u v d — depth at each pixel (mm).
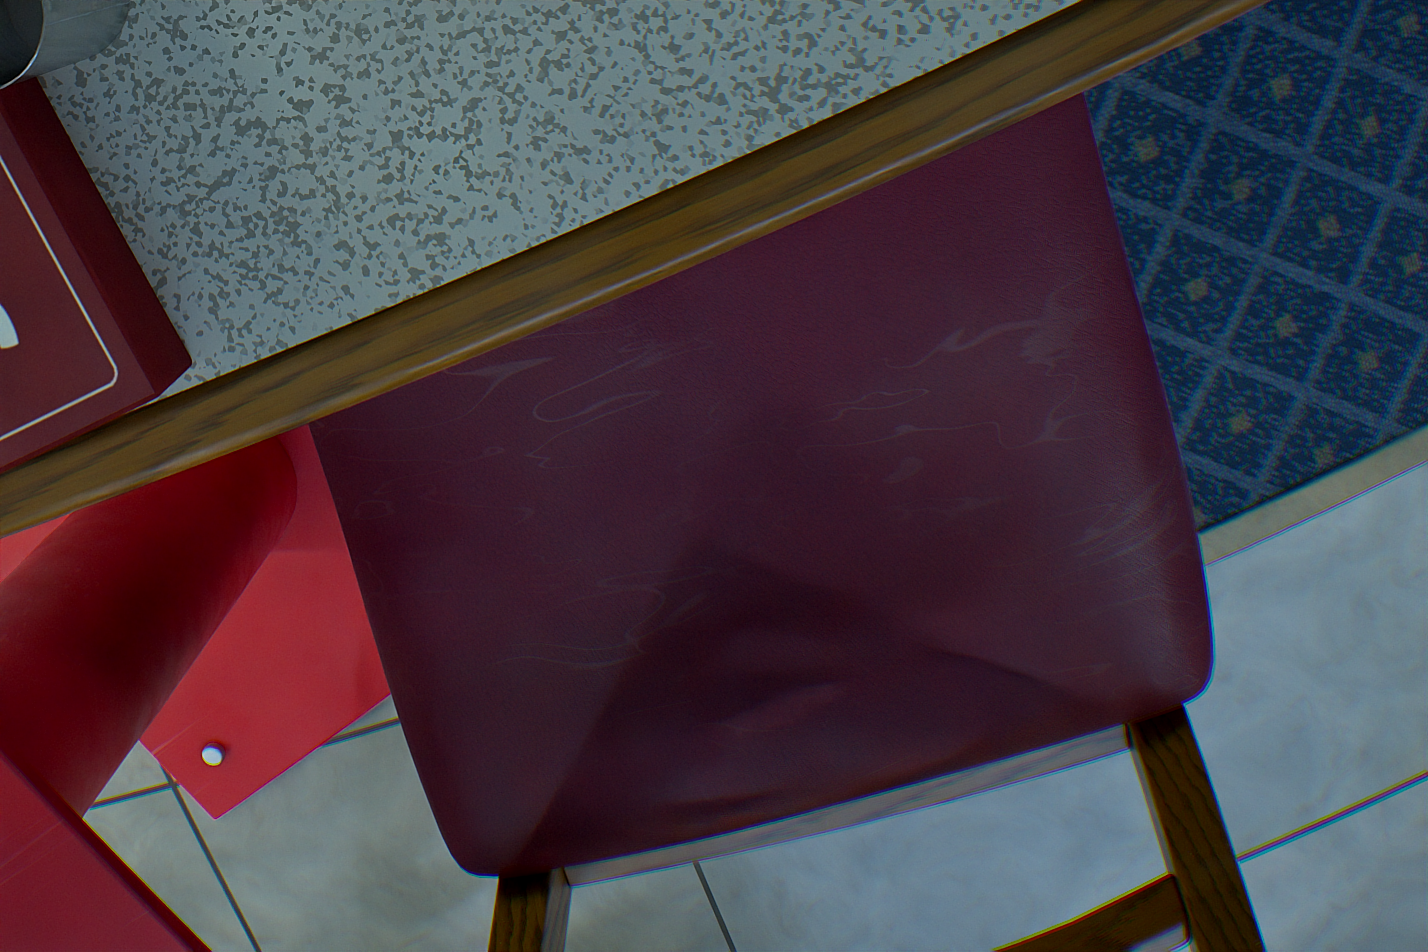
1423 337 1144
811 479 817
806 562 820
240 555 1232
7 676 936
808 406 815
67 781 908
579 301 574
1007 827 1265
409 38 582
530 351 849
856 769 823
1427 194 1137
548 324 580
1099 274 775
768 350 819
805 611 821
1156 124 1196
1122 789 1236
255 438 611
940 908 1285
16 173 584
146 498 1201
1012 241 782
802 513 819
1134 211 1205
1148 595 776
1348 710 1177
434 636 877
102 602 1049
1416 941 1165
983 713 801
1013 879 1266
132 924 706
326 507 1382
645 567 841
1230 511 1198
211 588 1166
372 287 593
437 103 581
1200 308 1196
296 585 1396
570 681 857
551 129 572
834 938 1312
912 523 804
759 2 550
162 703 1077
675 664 841
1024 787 1259
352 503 888
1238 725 1205
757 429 823
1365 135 1149
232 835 1451
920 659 806
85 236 588
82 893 711
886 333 801
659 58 560
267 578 1402
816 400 814
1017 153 779
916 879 1289
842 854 1305
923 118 538
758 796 838
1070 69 523
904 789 864
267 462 1345
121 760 1002
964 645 800
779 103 551
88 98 615
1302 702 1188
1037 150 777
